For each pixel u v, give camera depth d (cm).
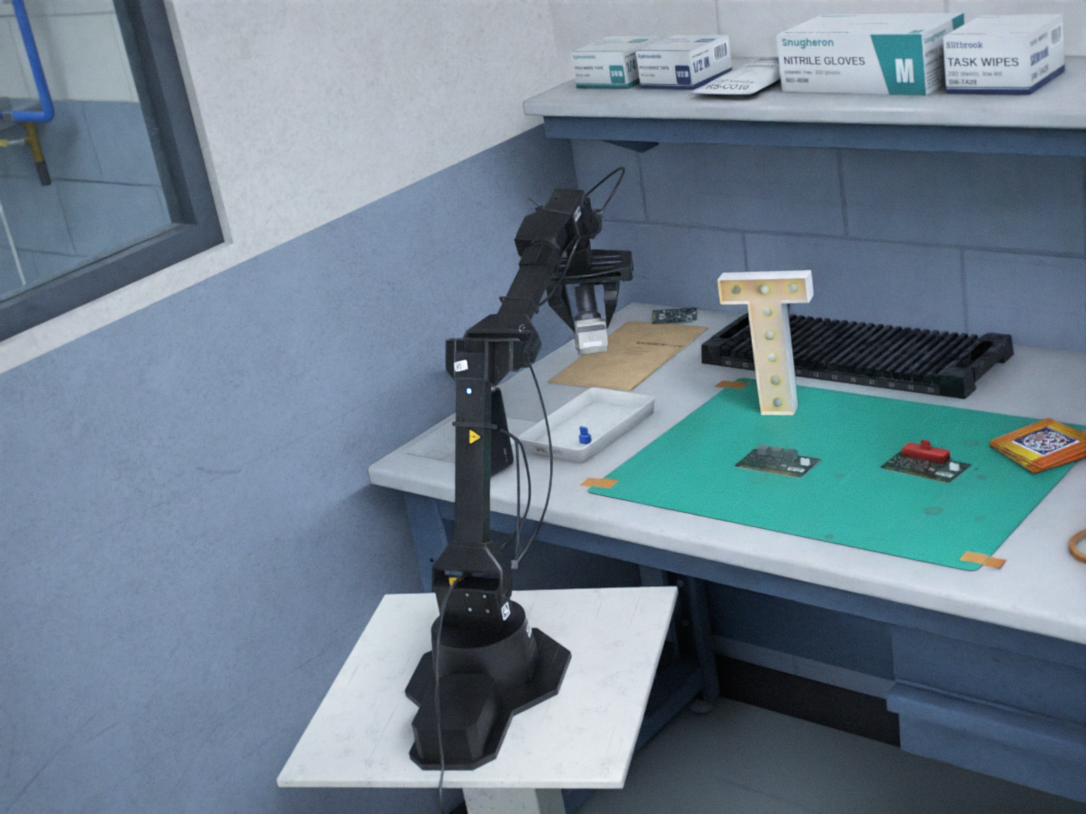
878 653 295.8
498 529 244.9
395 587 274.5
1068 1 228.4
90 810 230.7
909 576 197.1
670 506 223.5
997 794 289.3
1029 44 212.6
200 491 238.7
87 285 221.1
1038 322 252.0
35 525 217.3
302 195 246.7
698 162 279.7
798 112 229.6
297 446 252.7
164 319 229.5
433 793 289.4
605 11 278.8
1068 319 248.6
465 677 200.0
